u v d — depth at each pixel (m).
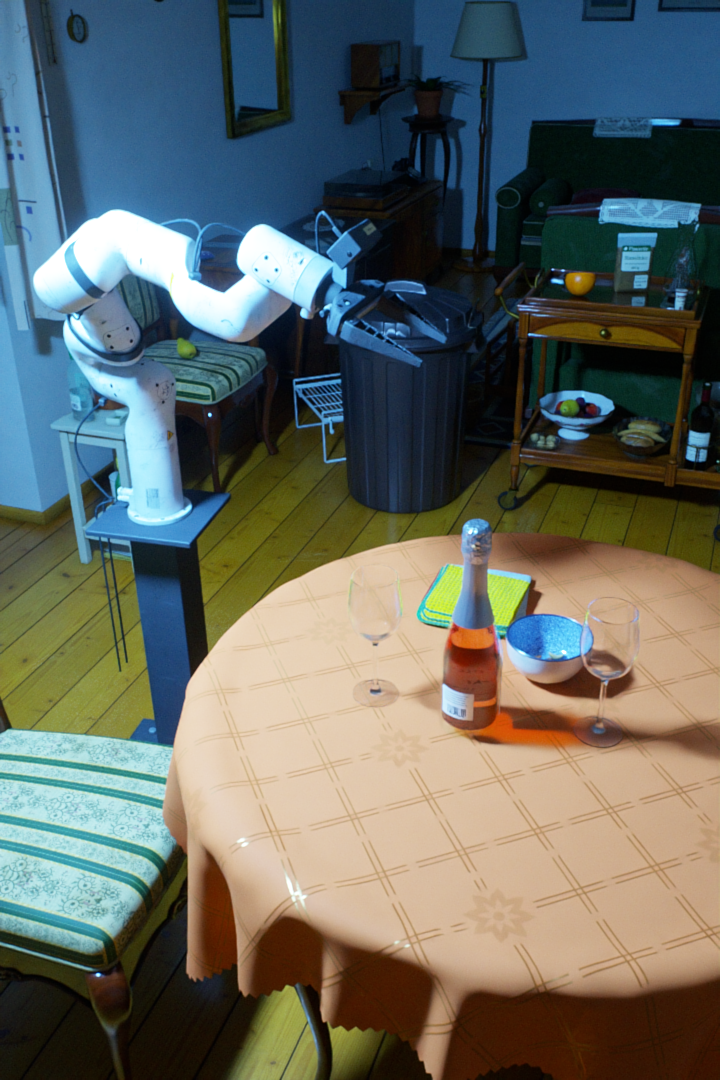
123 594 3.284
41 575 3.393
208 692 1.564
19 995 2.005
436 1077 1.162
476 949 1.155
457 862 1.273
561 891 1.232
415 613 1.763
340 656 1.656
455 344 3.430
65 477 3.793
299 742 1.473
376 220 5.151
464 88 6.569
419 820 1.337
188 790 1.406
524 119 6.530
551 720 1.510
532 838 1.307
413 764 1.430
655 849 1.288
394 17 6.157
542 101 6.446
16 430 3.559
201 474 4.055
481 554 1.349
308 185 5.385
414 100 6.697
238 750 1.457
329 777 1.409
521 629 1.627
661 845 1.294
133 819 1.766
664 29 6.039
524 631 1.632
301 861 1.270
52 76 3.372
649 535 3.583
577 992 1.114
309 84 5.201
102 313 1.782
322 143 5.466
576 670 1.550
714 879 1.245
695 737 1.473
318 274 1.443
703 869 1.259
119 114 3.747
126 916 1.622
